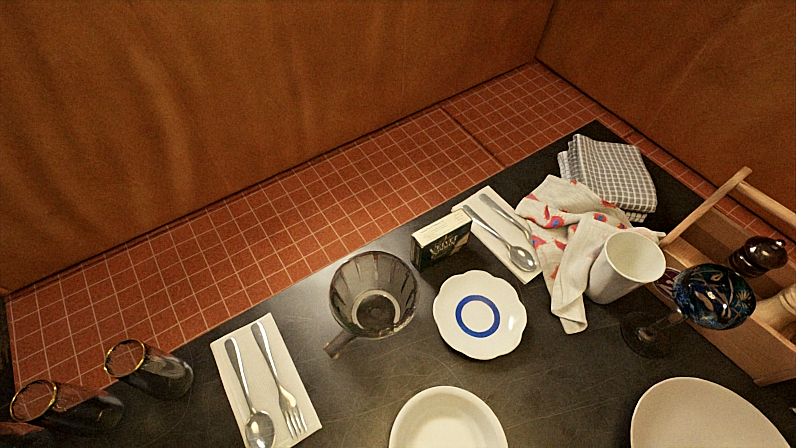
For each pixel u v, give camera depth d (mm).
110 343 943
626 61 1256
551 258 717
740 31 977
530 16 1341
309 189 1208
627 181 754
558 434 575
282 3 846
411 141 1325
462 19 1171
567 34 1389
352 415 586
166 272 1045
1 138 733
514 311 661
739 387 613
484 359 608
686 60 1111
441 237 657
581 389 609
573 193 752
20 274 963
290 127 1103
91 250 1030
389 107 1276
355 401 597
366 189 1209
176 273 1044
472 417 568
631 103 1312
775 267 573
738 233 659
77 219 942
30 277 987
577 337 654
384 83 1184
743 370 625
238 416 580
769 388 613
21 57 667
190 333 956
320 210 1165
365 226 1135
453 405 575
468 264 728
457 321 658
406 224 777
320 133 1188
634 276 656
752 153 1082
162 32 758
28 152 779
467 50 1284
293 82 1003
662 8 1099
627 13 1185
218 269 1053
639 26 1173
